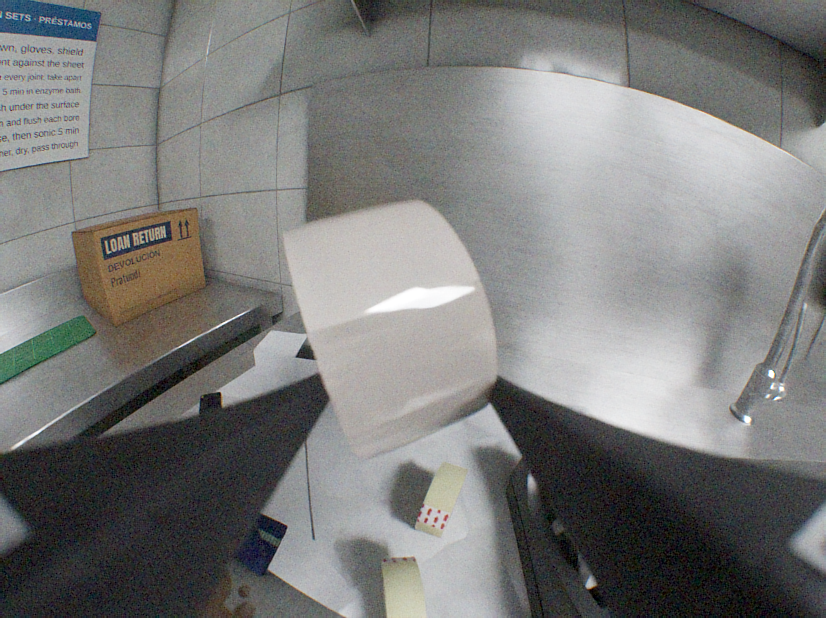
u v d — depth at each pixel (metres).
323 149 0.438
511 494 0.192
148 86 0.511
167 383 0.858
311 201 0.482
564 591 0.094
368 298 0.073
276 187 0.520
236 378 0.330
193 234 0.560
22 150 0.242
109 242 0.364
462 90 0.330
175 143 0.594
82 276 0.440
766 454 0.164
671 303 0.317
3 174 0.216
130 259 0.417
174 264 0.526
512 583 0.135
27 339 0.296
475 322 0.079
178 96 0.534
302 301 0.070
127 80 0.438
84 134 0.391
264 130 0.482
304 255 0.076
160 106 0.574
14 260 0.299
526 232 0.376
